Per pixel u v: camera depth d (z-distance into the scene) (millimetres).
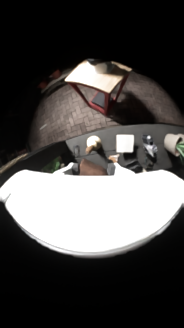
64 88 808
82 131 1261
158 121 828
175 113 482
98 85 241
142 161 366
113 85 226
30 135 1471
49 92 766
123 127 303
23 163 131
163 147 287
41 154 212
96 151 389
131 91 690
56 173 67
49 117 1175
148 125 262
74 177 51
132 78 478
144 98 686
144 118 909
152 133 275
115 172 90
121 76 168
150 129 268
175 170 1174
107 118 1075
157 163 347
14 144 1240
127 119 1011
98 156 401
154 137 281
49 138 1431
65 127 1262
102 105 786
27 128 1363
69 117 1152
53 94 876
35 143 1574
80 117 1133
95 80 220
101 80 216
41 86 463
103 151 382
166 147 259
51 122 1233
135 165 351
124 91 731
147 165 370
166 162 324
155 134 271
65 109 1072
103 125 1150
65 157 402
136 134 304
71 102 990
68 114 1123
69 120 1183
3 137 682
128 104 860
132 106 860
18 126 1301
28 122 1261
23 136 1534
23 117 1170
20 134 1482
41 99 919
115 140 342
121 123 1072
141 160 364
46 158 236
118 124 1027
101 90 271
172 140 189
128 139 272
